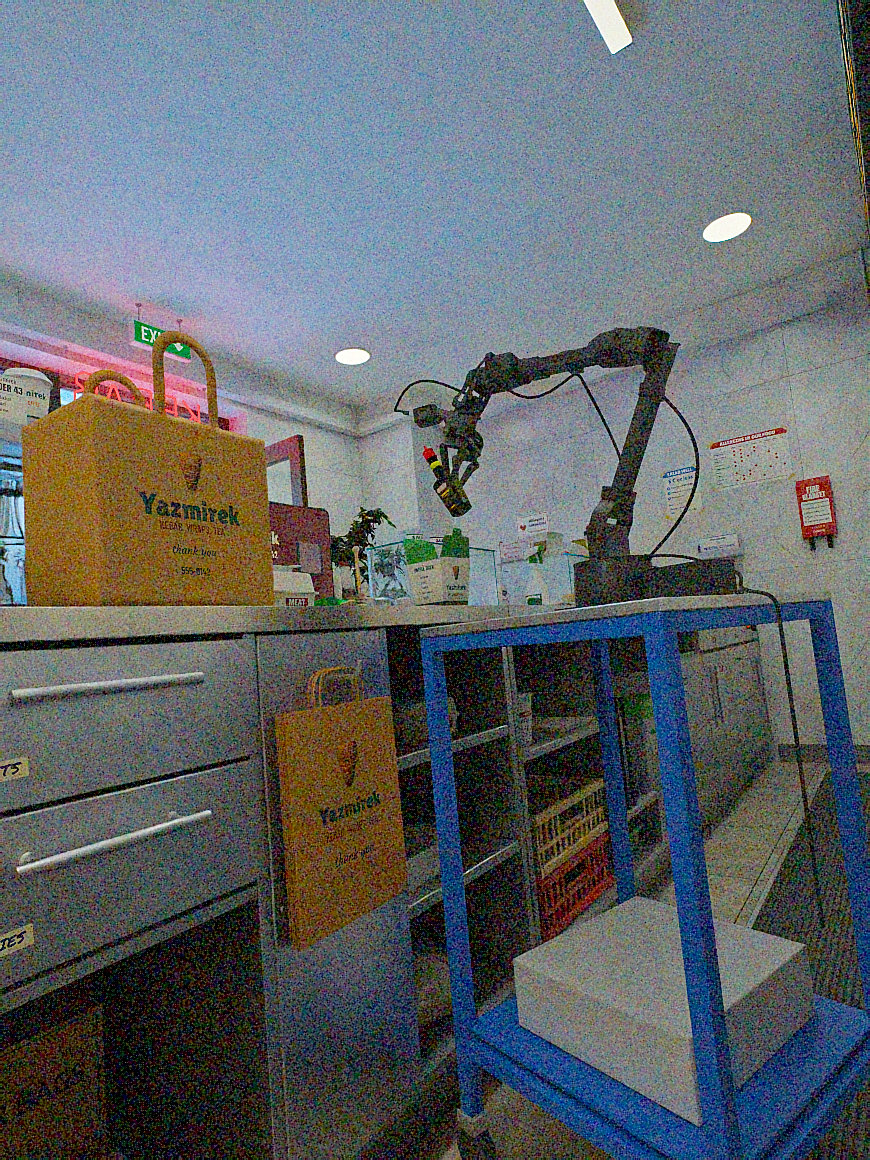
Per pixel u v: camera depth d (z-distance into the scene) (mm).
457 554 1364
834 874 2046
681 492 4047
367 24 2005
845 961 1533
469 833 1438
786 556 3701
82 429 728
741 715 3159
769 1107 806
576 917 1567
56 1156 892
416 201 2820
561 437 4539
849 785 983
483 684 1427
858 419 3515
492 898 1400
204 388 3921
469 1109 1014
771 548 3747
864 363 3505
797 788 3089
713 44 2184
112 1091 1022
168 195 2651
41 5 1862
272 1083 811
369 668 1051
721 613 818
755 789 3139
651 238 3242
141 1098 974
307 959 876
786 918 1781
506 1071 949
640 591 1005
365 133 2426
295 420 4565
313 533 1651
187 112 2264
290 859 850
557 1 1987
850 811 982
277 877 854
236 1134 843
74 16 1901
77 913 654
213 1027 877
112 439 742
